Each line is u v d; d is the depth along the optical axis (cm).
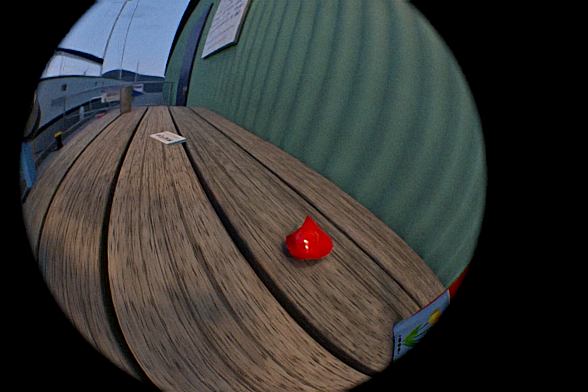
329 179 30.7
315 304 7.6
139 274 6.6
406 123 15.5
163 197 14.1
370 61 16.7
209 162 23.4
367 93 20.2
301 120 35.5
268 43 38.3
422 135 12.3
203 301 6.8
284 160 32.2
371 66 17.1
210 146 29.4
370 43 14.4
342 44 20.0
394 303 5.7
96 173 12.7
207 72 87.2
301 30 26.9
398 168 18.0
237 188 19.1
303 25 25.7
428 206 12.0
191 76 127.1
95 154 15.9
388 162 20.0
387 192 20.1
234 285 8.5
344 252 12.7
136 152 20.4
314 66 28.2
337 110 27.5
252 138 41.9
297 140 37.9
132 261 7.1
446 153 8.0
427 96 9.0
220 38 60.8
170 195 14.7
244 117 56.1
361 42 16.4
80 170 11.4
